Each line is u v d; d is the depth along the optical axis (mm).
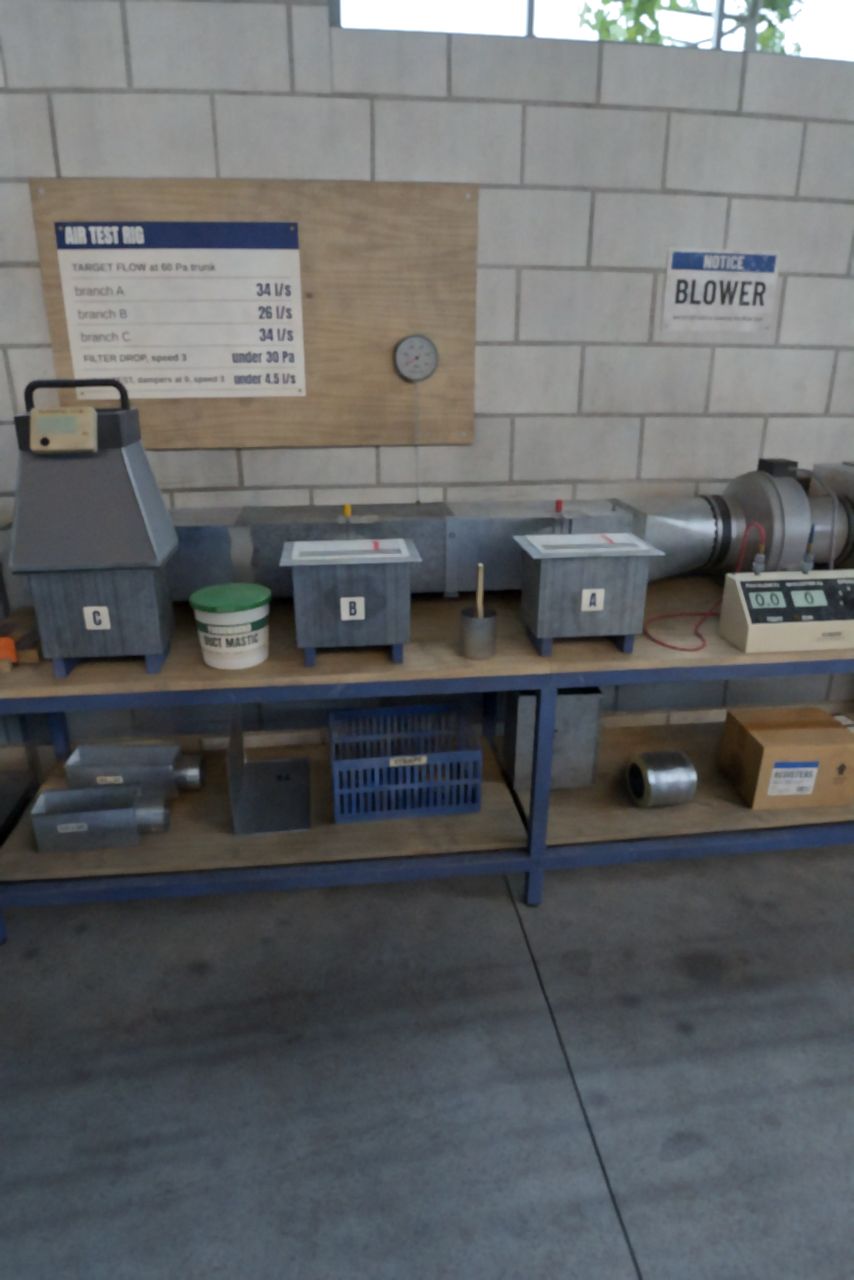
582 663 1746
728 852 2000
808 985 1730
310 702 2460
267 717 2461
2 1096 1459
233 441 2130
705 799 2150
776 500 2036
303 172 1932
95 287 1951
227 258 1965
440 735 2560
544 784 1857
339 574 1645
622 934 1894
